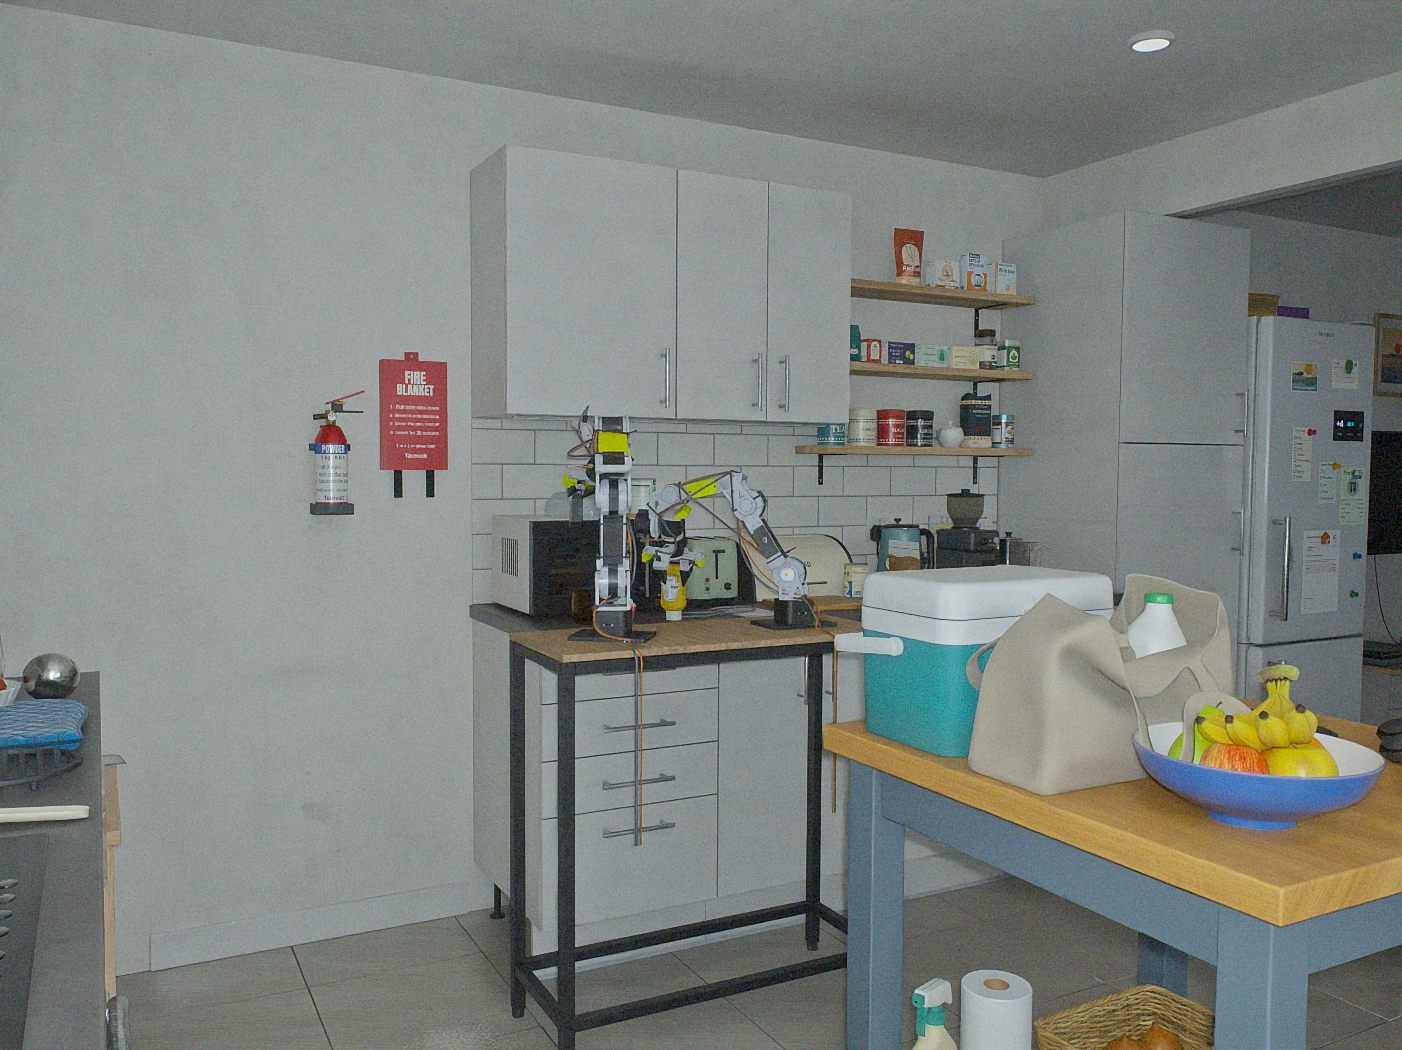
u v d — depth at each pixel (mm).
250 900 3044
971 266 3879
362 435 3119
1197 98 3315
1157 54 2965
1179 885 1224
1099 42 2884
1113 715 1446
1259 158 3452
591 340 3077
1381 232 5164
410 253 3155
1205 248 3821
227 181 2926
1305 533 4019
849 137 3727
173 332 2885
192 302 2902
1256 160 3461
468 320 3241
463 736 3298
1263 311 4159
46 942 955
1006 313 4143
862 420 3719
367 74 3076
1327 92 3256
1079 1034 1984
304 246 3023
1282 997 1175
